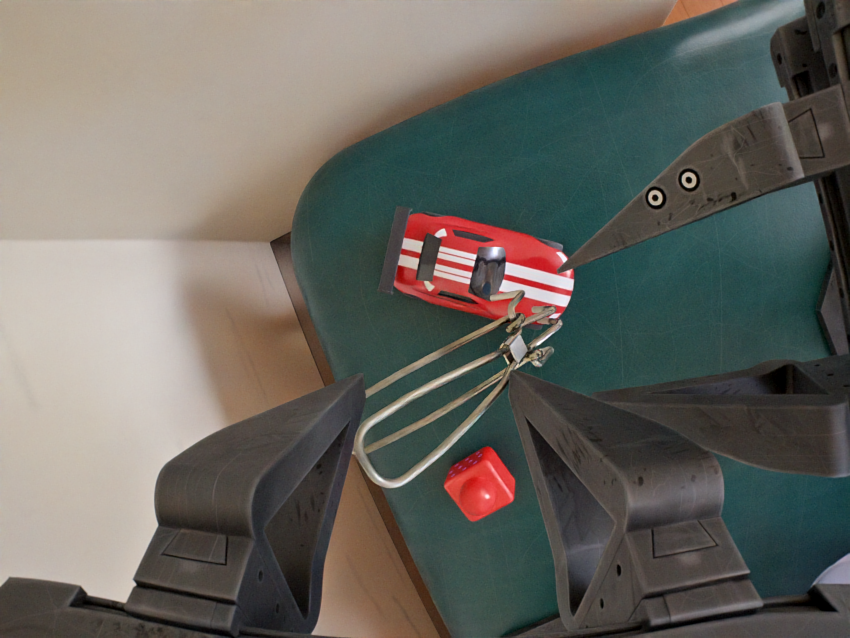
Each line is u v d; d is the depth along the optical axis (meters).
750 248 0.339
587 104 0.356
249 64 0.297
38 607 0.055
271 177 0.552
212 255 0.691
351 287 0.425
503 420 0.413
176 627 0.055
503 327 0.401
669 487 0.067
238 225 0.688
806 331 0.334
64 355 0.386
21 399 0.325
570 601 0.091
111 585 0.340
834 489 0.345
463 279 0.347
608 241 0.125
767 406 0.099
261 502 0.073
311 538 0.102
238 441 0.087
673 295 0.363
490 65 0.452
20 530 0.287
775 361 0.131
